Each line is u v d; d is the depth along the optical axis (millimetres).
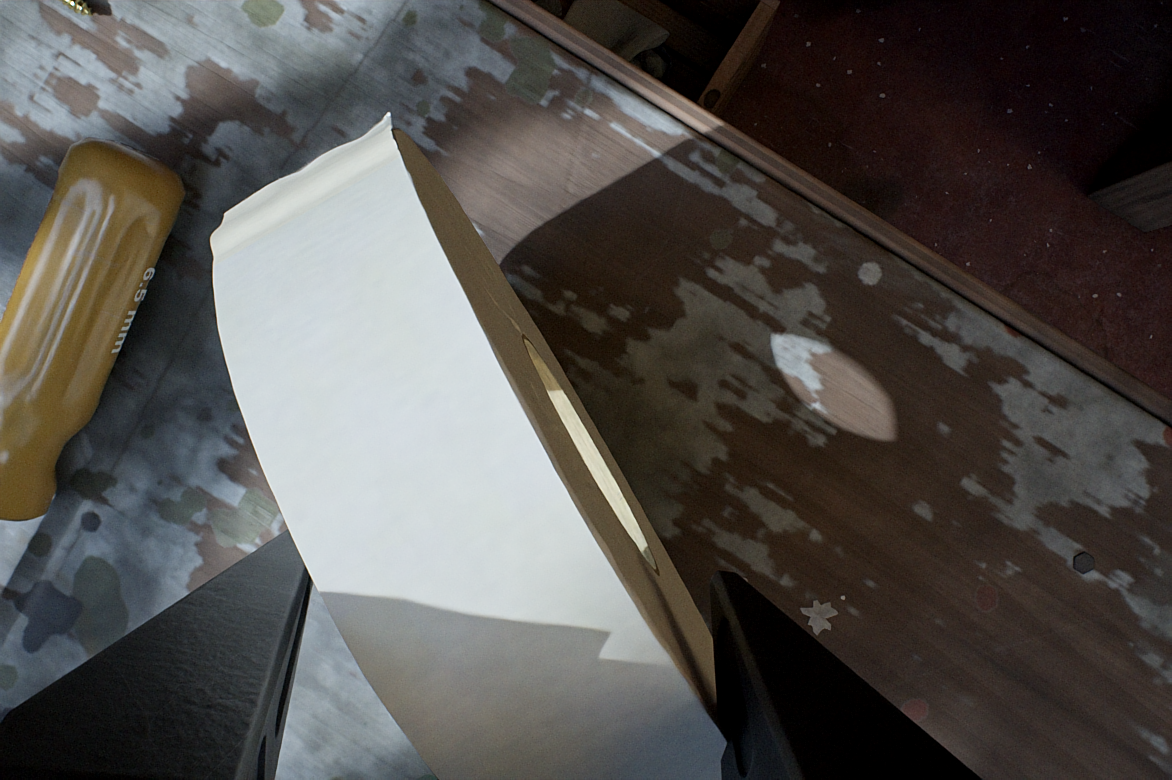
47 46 293
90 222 257
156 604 289
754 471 284
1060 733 280
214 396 290
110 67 292
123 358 291
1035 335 283
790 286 285
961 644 282
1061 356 284
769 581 284
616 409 286
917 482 283
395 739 286
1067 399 282
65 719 116
